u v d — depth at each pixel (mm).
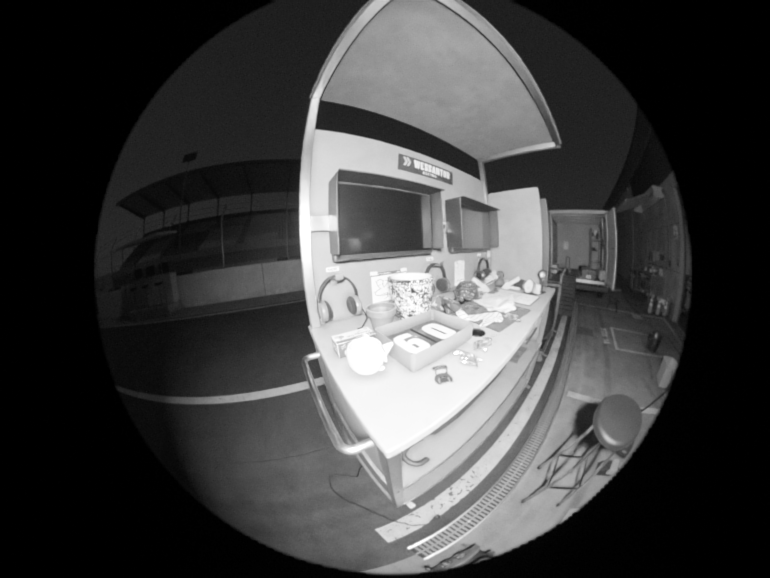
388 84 551
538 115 551
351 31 189
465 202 1086
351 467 702
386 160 844
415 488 480
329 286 761
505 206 1280
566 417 679
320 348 549
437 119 850
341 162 717
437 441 533
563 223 4613
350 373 427
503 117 697
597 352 1182
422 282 666
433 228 955
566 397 876
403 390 362
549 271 3405
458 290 1034
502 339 528
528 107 522
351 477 621
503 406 970
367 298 873
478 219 1233
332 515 302
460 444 495
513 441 721
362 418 280
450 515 300
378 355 410
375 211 763
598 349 1219
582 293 3412
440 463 418
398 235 844
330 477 595
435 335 574
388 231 811
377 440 229
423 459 437
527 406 996
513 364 953
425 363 441
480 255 1422
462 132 968
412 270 1013
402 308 700
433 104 704
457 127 915
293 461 652
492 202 1374
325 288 752
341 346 496
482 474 546
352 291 825
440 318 686
